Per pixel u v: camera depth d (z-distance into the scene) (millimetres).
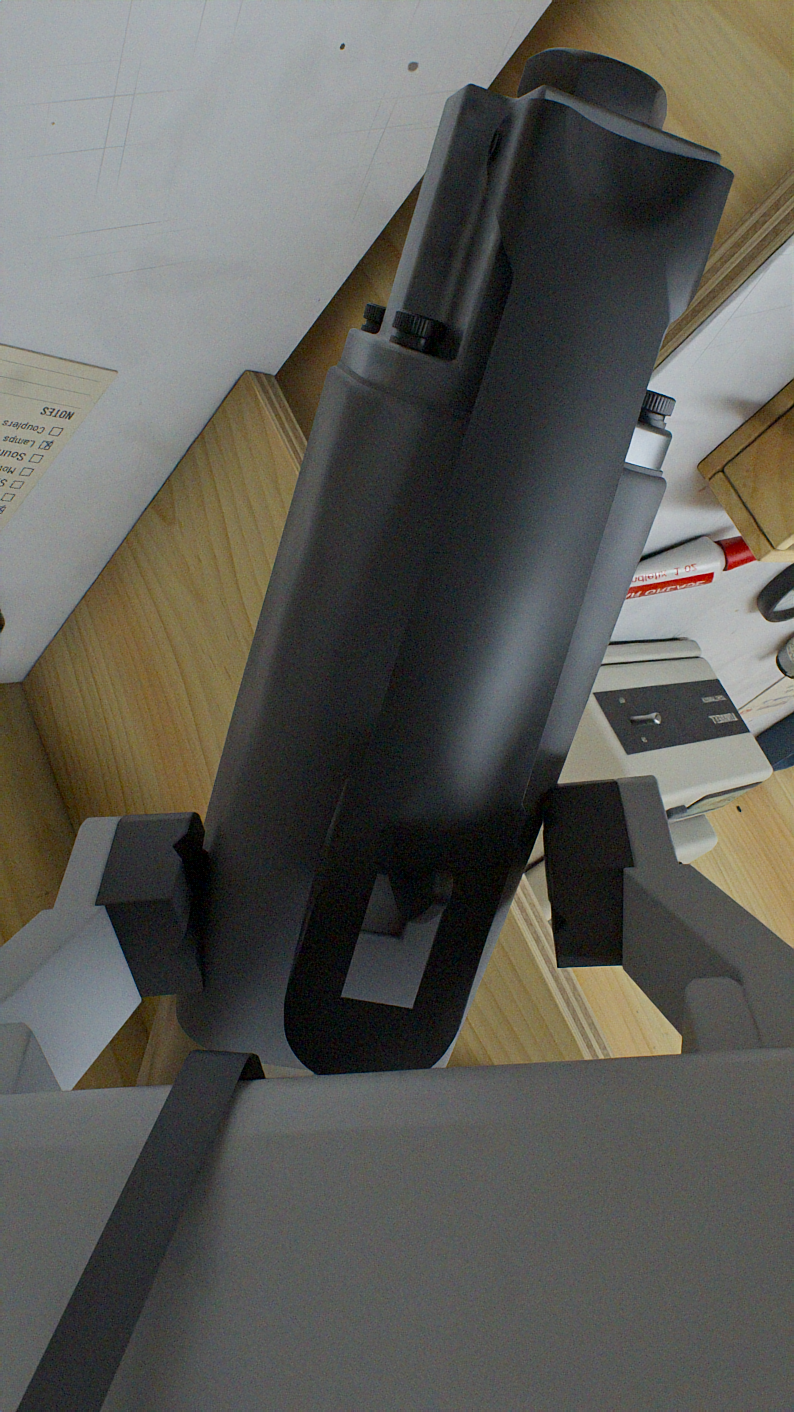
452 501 120
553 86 128
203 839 152
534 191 114
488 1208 93
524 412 120
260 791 138
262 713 138
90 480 587
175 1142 98
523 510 122
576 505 123
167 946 141
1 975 128
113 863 141
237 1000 145
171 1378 85
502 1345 85
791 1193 91
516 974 464
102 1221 95
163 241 470
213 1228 94
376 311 149
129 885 138
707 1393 81
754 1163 93
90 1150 100
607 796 142
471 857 131
